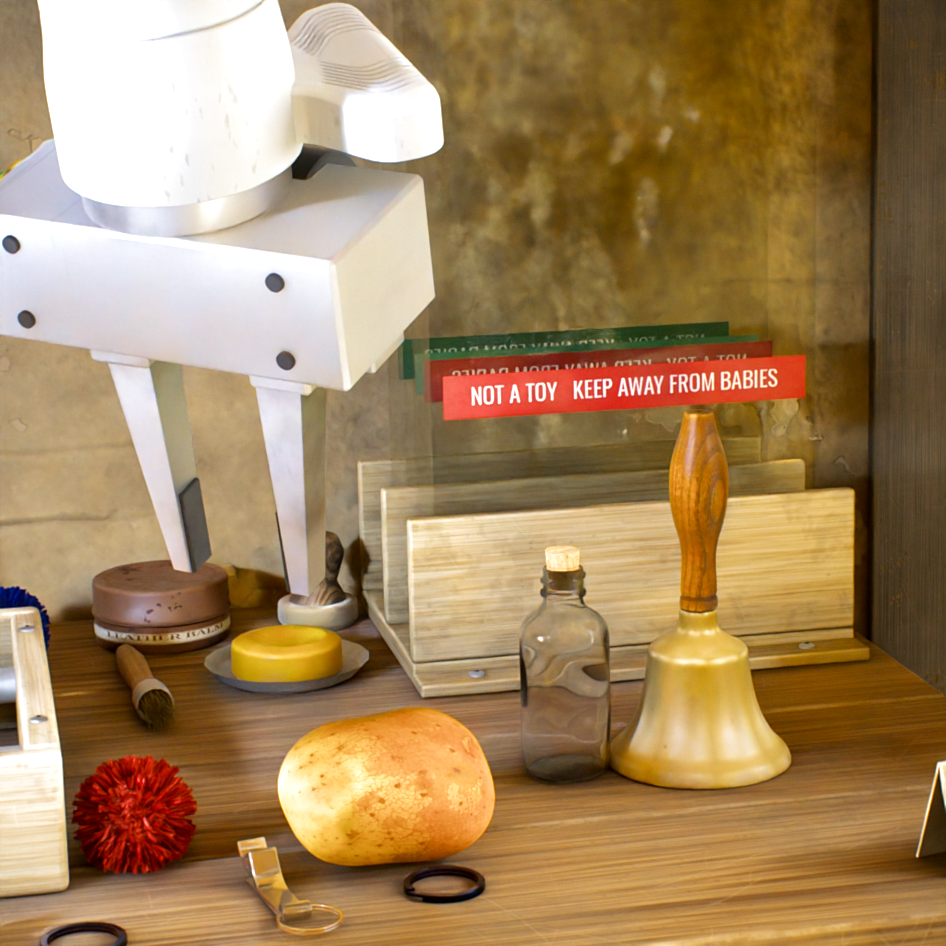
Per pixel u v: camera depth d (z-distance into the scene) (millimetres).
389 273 740
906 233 1406
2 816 932
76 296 754
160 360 755
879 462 1430
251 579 1372
